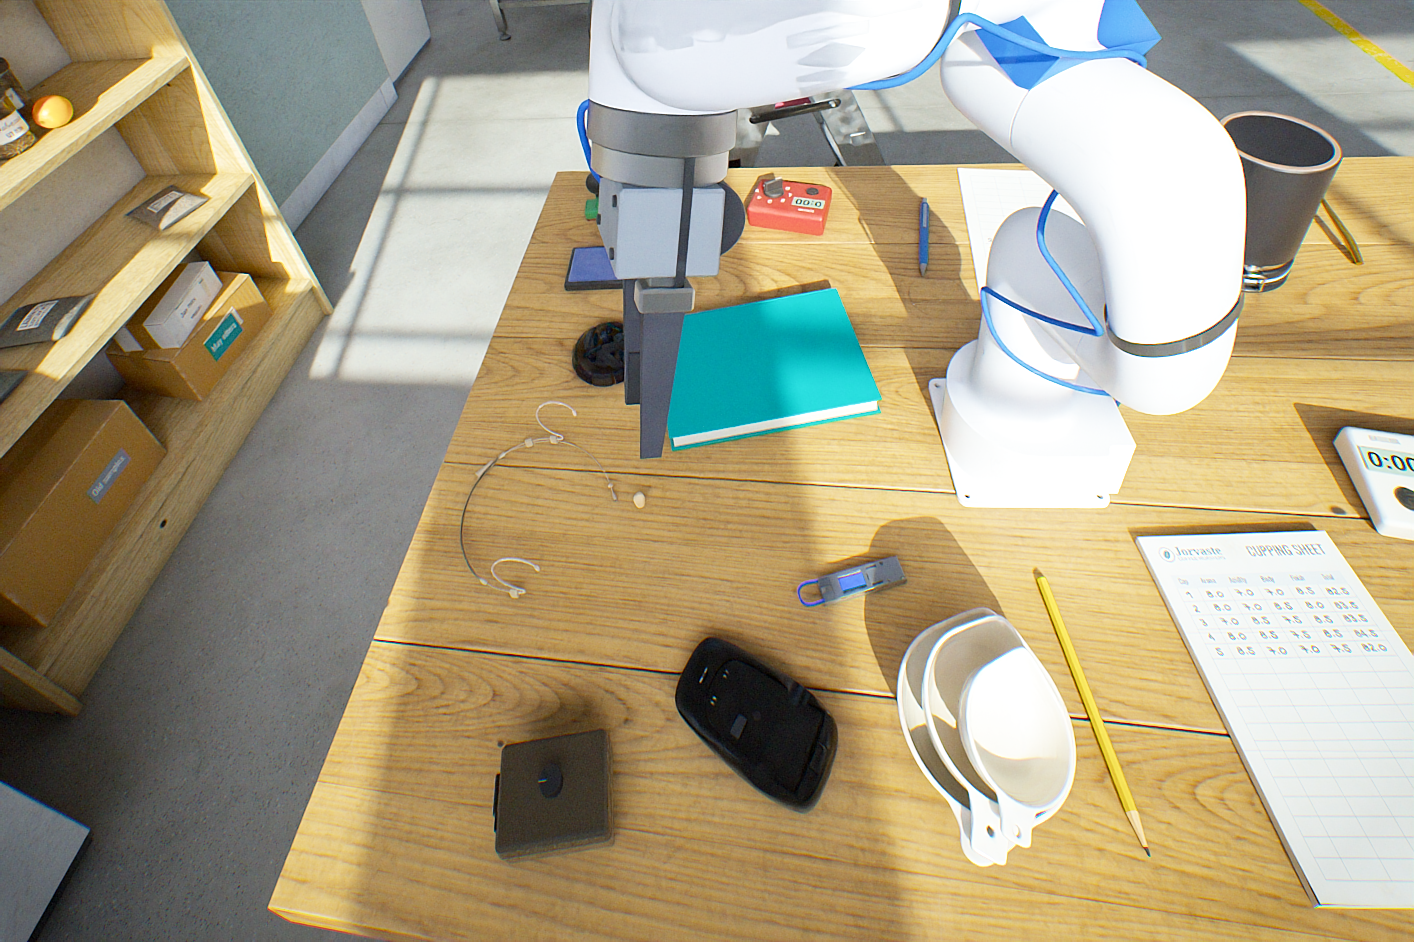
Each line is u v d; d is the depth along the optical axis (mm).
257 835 1236
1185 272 375
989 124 436
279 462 1825
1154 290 385
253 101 2412
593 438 764
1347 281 802
